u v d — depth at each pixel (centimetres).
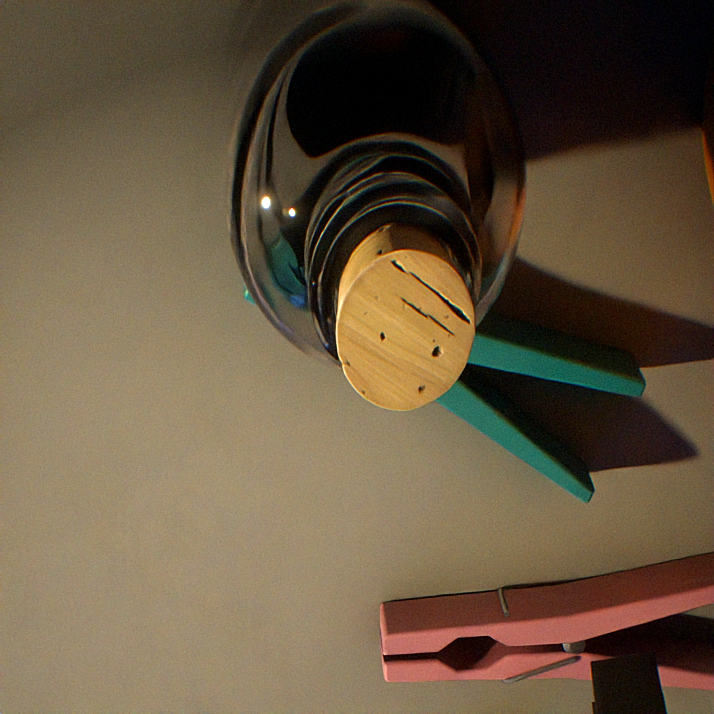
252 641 28.3
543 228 24.6
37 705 28.7
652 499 27.3
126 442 26.1
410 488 26.9
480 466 26.7
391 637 27.1
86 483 26.4
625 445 26.7
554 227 24.6
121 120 23.4
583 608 27.2
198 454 26.3
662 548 27.8
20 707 28.7
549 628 27.2
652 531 27.6
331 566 27.6
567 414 26.3
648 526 27.5
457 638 28.4
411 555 27.5
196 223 24.2
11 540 26.9
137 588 27.6
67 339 25.1
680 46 23.3
